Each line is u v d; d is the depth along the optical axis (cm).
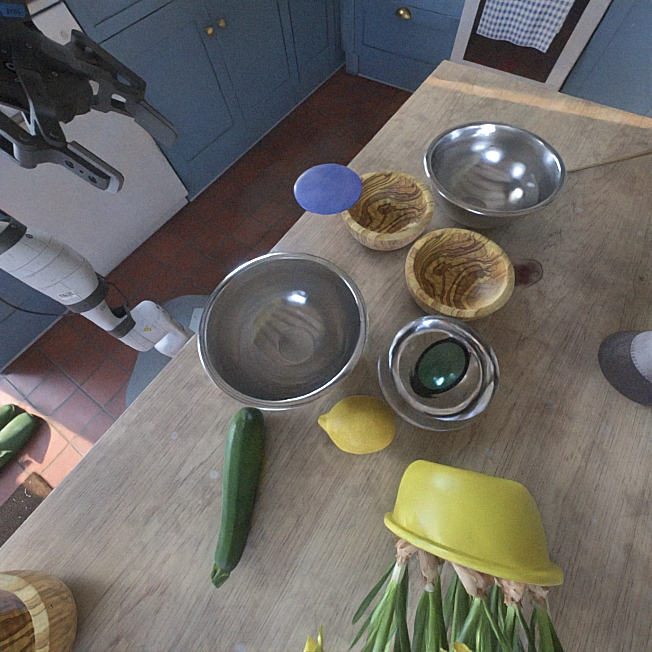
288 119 191.4
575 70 140.9
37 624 29.2
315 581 35.3
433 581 27.3
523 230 54.9
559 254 52.4
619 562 34.7
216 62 132.6
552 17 125.5
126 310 64.4
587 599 33.5
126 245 139.4
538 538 25.2
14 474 111.6
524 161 53.4
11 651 32.9
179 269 146.8
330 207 42.3
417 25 162.1
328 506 38.4
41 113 21.3
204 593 35.3
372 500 38.4
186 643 33.6
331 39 183.4
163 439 42.7
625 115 66.5
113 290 143.5
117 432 43.4
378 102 194.3
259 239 152.2
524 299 49.1
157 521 38.6
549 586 25.0
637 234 53.3
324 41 180.5
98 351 130.7
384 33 174.0
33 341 133.5
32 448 115.2
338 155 175.3
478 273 47.9
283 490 39.3
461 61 161.1
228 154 170.5
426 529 26.1
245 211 160.5
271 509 38.5
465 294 47.9
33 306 120.9
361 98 196.9
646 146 62.2
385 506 38.1
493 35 140.0
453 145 54.5
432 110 70.3
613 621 32.7
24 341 130.6
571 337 46.1
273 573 35.8
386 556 36.0
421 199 51.4
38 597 30.2
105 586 36.0
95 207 120.5
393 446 40.9
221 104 145.5
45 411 120.9
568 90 147.8
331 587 35.0
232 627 33.9
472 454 40.1
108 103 27.1
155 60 113.9
